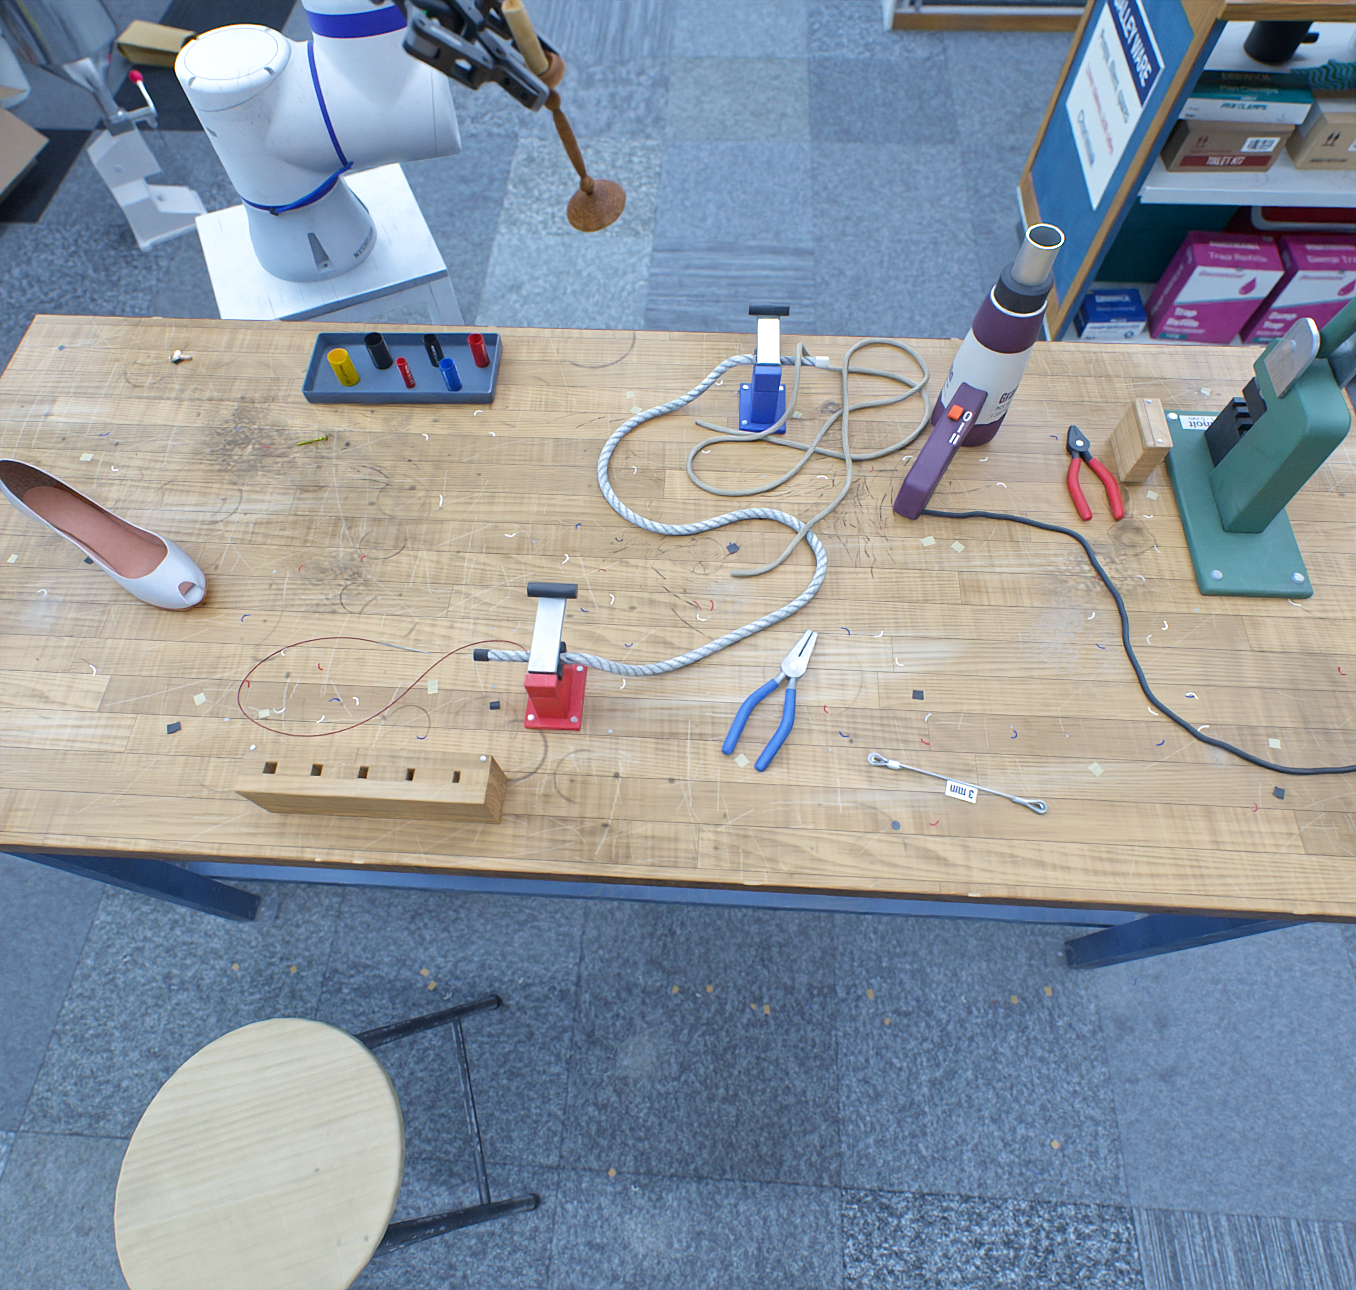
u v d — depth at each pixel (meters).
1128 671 0.880
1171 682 0.874
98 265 2.511
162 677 0.897
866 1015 1.539
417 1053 1.523
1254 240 1.967
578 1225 1.400
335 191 1.256
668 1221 1.400
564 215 2.579
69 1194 1.433
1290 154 1.779
